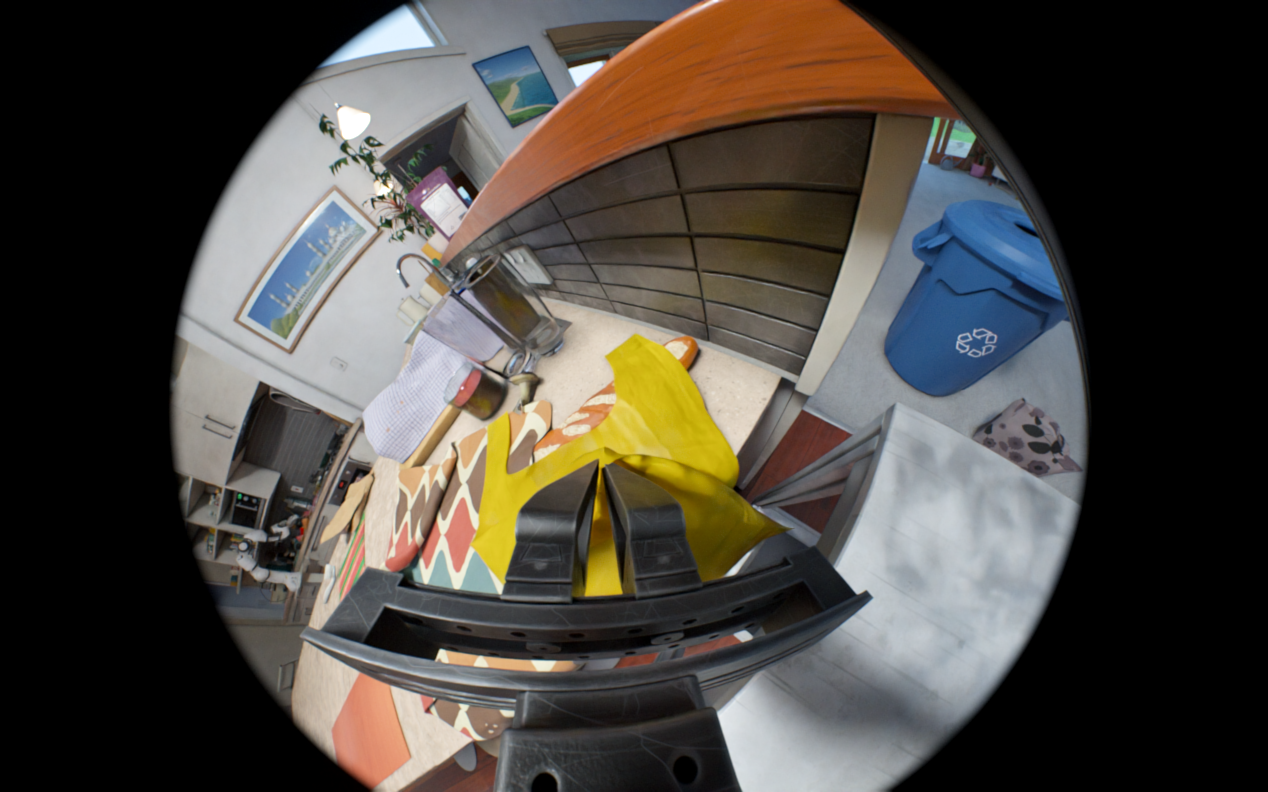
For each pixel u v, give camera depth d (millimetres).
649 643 52
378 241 1007
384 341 1342
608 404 211
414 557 252
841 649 72
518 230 259
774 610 59
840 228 69
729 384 199
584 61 1095
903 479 96
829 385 926
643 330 277
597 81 50
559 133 81
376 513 388
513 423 291
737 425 179
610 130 70
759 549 590
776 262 108
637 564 56
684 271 164
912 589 68
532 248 284
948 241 344
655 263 175
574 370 293
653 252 165
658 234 148
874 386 820
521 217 226
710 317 190
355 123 261
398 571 230
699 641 56
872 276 68
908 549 79
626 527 67
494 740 266
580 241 212
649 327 275
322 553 1199
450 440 354
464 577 206
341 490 1290
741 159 72
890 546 85
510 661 142
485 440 302
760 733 62
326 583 407
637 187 119
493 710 118
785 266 106
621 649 50
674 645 56
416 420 360
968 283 325
